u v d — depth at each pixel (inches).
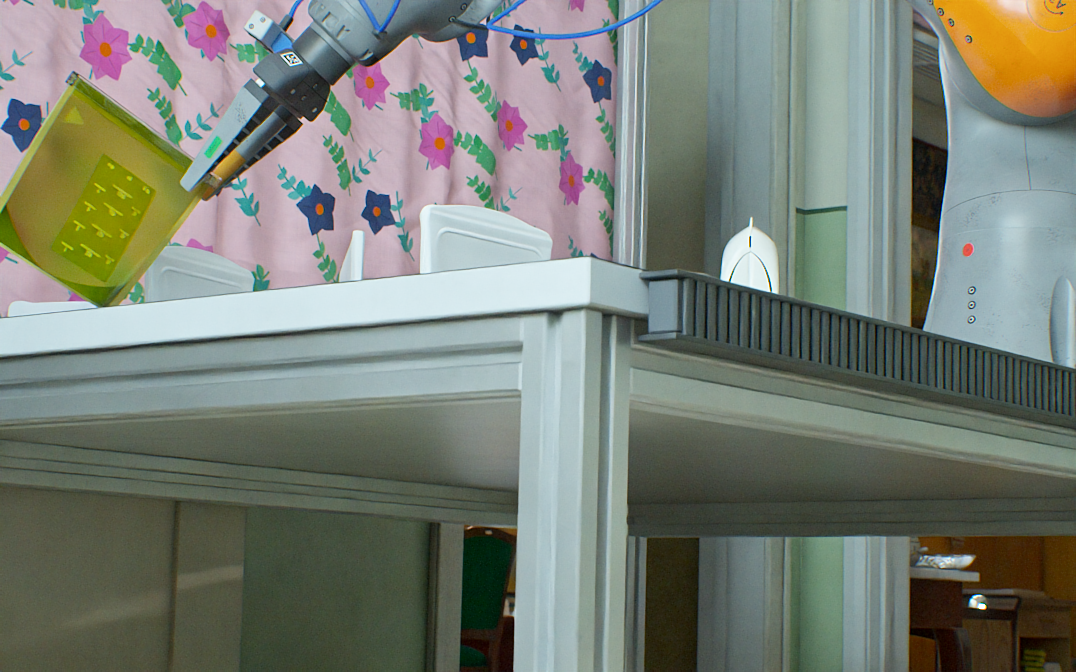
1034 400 68.93
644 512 135.05
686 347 55.20
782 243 187.72
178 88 112.68
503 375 54.84
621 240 139.86
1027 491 114.19
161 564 119.17
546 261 53.97
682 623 194.99
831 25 192.83
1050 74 80.93
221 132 91.45
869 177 188.32
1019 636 401.34
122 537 117.94
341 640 143.39
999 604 393.73
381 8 91.02
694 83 201.35
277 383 59.84
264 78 90.35
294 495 113.25
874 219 188.08
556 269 53.67
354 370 58.69
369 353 57.87
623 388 54.51
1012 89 82.33
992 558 418.38
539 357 54.18
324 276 119.64
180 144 112.51
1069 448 74.11
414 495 120.51
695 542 195.17
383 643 146.51
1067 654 407.13
